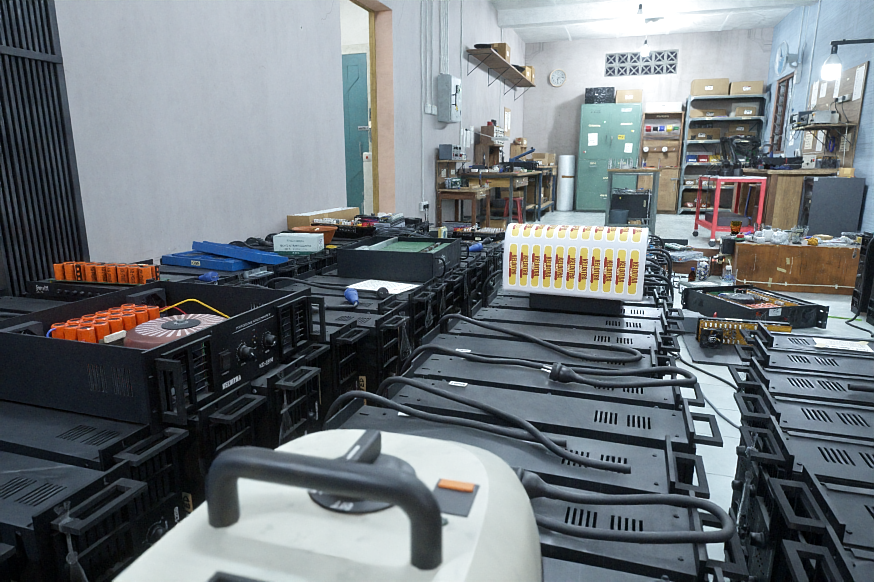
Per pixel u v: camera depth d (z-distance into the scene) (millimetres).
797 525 695
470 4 7177
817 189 5499
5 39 1851
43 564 693
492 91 8629
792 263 4091
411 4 5317
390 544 328
